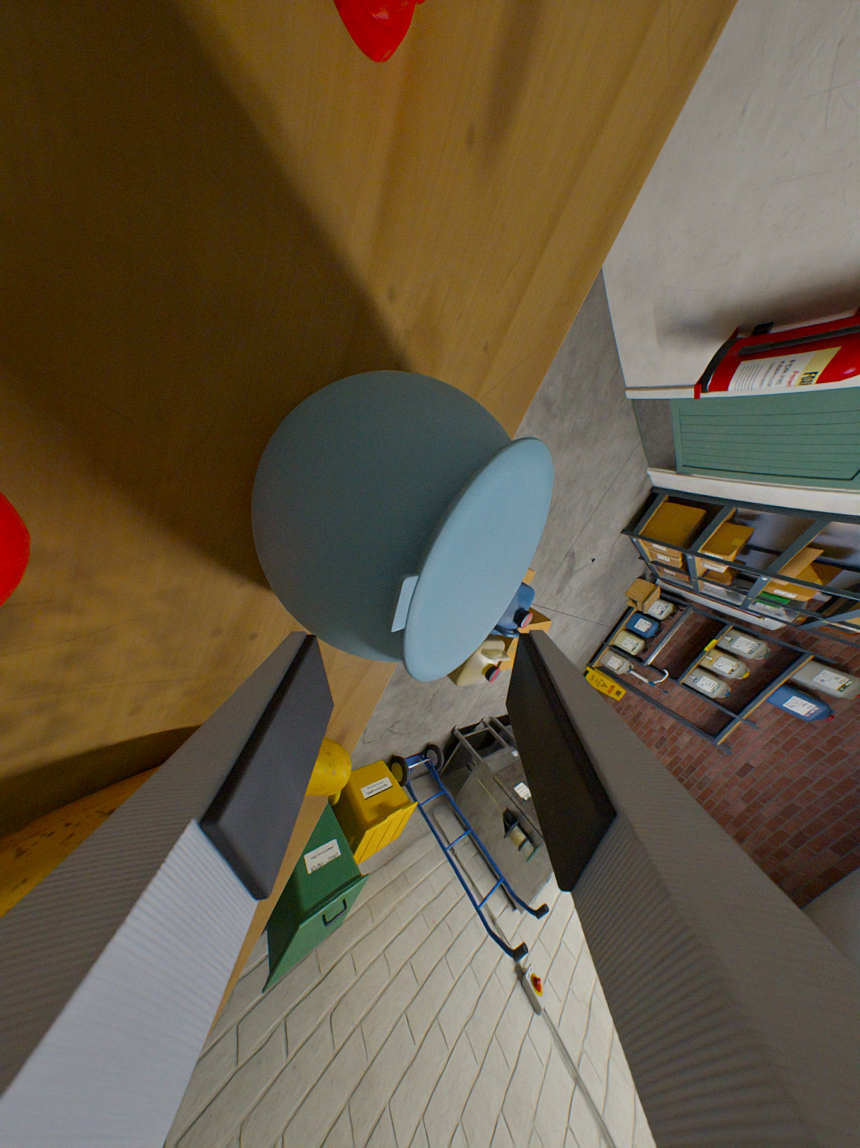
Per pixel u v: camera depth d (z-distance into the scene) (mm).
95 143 77
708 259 1101
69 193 77
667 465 2287
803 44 806
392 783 2032
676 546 2545
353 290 108
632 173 155
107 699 126
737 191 969
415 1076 1486
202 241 87
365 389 88
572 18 119
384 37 91
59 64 74
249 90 85
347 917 1751
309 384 113
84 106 76
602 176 147
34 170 75
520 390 174
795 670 3659
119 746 138
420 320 125
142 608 117
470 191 118
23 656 107
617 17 127
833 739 3711
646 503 2829
